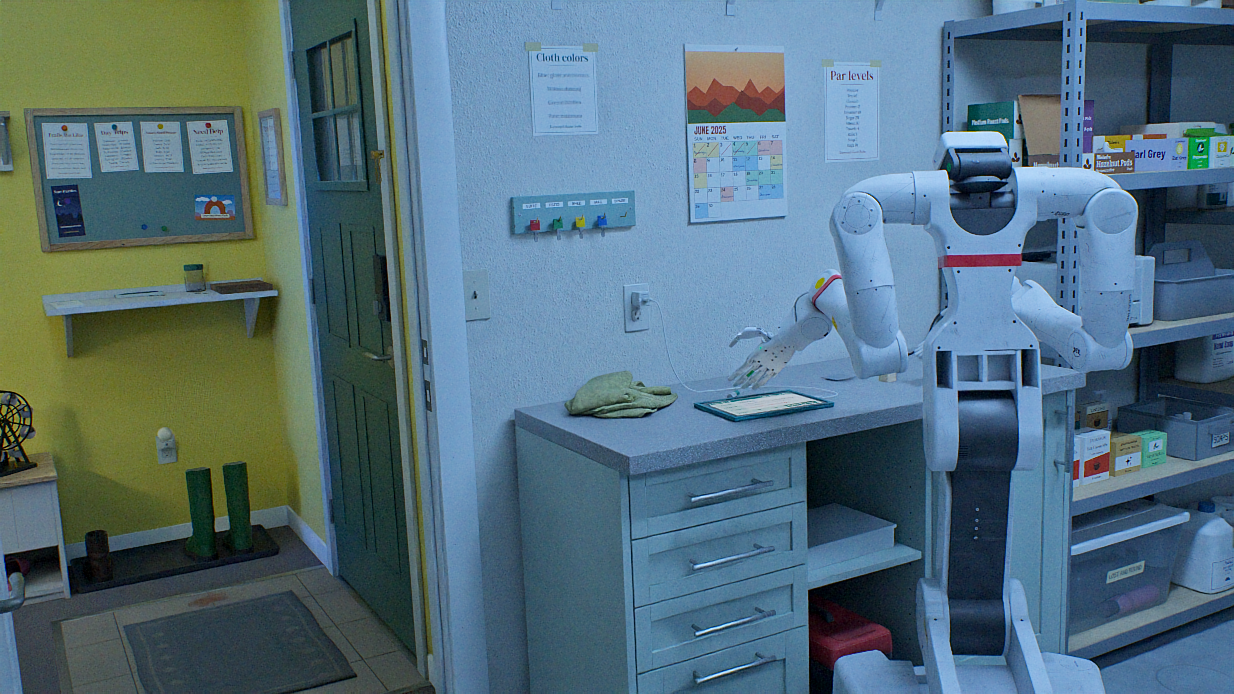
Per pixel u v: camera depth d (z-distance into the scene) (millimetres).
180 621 3716
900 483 2692
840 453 2876
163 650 3492
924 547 2646
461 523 2572
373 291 3298
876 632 2638
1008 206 2102
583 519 2338
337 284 3638
